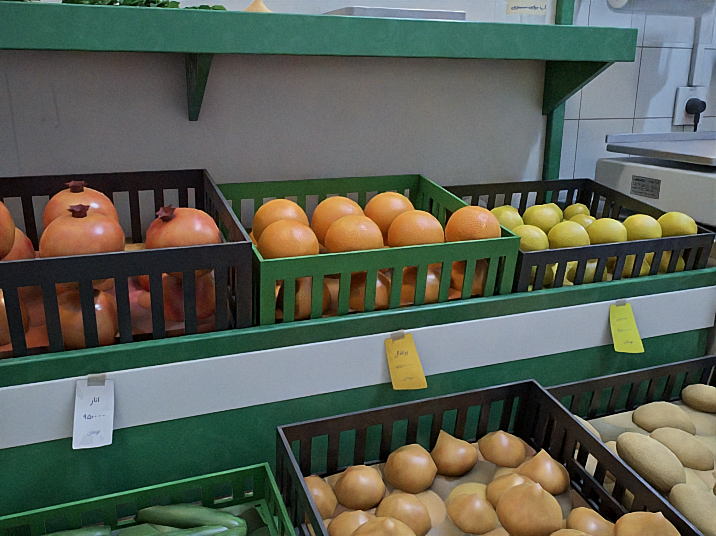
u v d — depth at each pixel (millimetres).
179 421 768
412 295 876
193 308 747
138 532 716
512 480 763
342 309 822
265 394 800
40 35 795
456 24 990
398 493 754
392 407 804
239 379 782
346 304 821
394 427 884
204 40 865
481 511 738
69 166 1050
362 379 845
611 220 979
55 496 736
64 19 800
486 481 805
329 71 1166
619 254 960
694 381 1094
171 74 1071
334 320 809
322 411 836
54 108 1022
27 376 693
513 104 1321
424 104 1249
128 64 1044
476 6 1237
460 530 731
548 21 1302
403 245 842
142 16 831
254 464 819
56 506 691
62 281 680
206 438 786
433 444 858
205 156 1124
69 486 739
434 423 843
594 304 960
